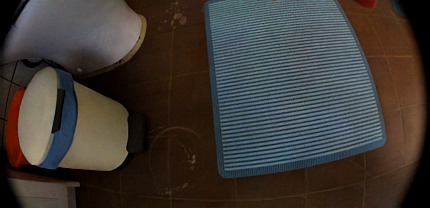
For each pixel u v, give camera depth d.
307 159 0.376
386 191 0.290
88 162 0.358
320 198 0.346
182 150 0.460
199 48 0.523
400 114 0.325
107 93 0.573
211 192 0.415
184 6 0.586
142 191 0.457
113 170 0.466
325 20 0.444
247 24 0.500
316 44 0.435
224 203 0.401
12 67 0.461
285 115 0.414
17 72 0.492
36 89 0.253
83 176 0.522
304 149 0.384
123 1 0.474
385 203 0.280
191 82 0.501
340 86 0.393
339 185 0.341
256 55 0.469
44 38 0.329
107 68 0.593
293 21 0.468
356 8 0.430
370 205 0.297
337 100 0.388
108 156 0.403
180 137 0.470
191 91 0.494
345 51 0.409
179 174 0.446
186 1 0.591
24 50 0.327
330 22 0.439
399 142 0.309
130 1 0.685
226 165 0.420
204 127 0.461
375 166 0.321
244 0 0.526
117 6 0.440
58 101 0.255
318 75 0.415
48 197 0.359
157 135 0.486
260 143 0.413
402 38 0.359
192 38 0.539
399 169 0.291
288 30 0.465
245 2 0.523
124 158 0.460
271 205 0.374
